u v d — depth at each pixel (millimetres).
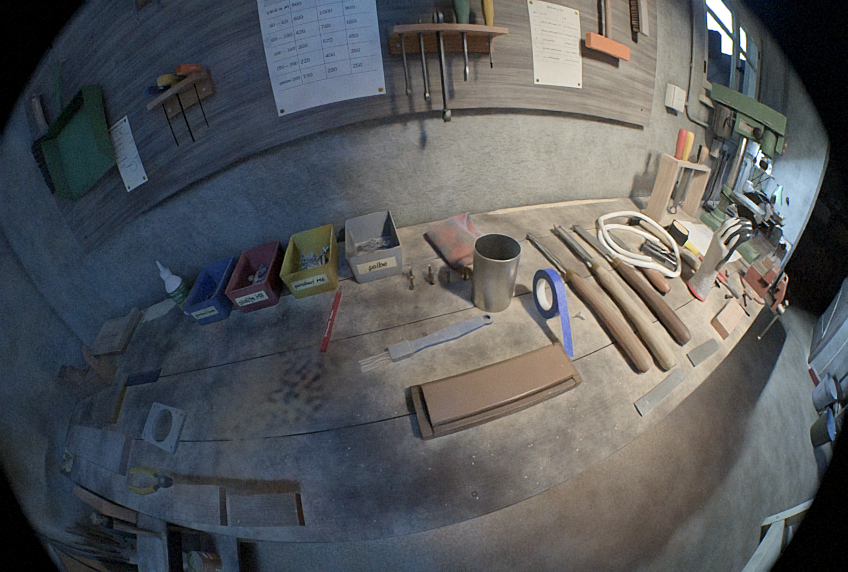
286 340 443
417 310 460
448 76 398
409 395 353
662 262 462
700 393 901
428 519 236
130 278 510
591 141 562
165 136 315
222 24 211
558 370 311
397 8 282
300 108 386
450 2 281
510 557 675
